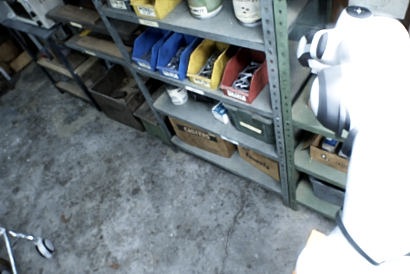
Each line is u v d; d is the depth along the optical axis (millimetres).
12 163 2690
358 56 540
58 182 2432
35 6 2130
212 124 1749
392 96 466
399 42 515
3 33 3771
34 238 1981
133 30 1727
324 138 1517
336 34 668
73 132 2747
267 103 1318
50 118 2945
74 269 1960
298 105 1272
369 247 481
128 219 2086
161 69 1535
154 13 1259
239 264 1746
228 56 1440
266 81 1376
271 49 1016
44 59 2838
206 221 1947
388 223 453
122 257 1933
